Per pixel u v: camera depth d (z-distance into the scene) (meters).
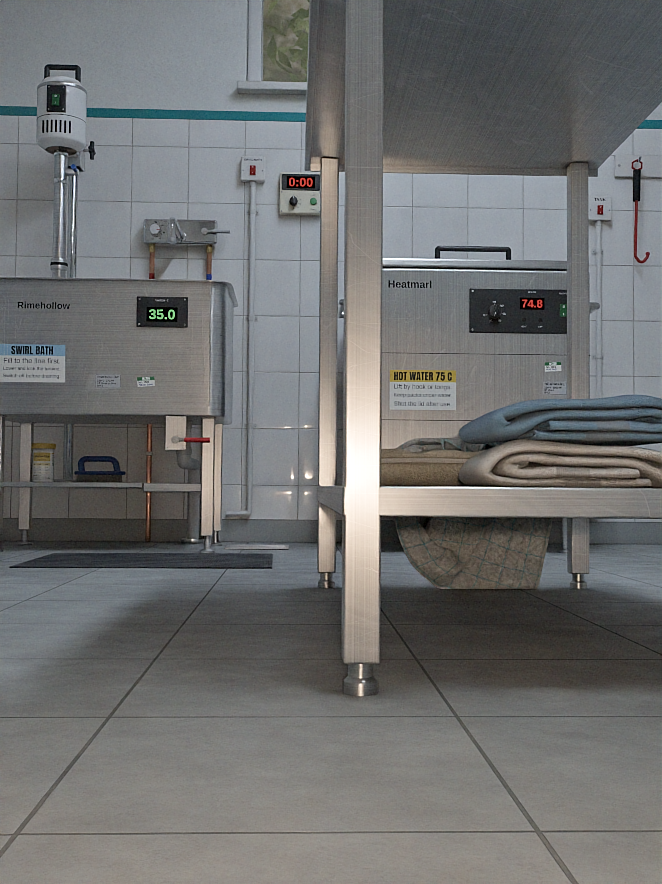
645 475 1.120
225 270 3.693
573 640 1.362
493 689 1.028
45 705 0.938
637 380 3.733
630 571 2.497
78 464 3.303
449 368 3.137
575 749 0.795
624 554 3.135
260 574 2.332
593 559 2.905
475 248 3.197
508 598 1.869
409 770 0.732
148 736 0.826
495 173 2.119
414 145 1.987
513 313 3.145
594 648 1.295
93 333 3.043
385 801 0.660
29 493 3.385
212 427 3.077
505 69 1.623
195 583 2.108
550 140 1.954
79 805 0.648
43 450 3.171
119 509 3.643
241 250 3.698
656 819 0.629
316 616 1.590
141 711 0.916
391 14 1.437
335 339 2.048
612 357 3.733
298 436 3.678
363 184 1.009
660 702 0.972
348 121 1.012
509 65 1.608
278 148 3.719
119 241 3.683
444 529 2.081
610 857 0.564
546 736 0.836
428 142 1.970
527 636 1.395
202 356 3.053
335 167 2.062
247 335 3.686
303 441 3.678
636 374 3.734
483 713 0.919
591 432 1.112
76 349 3.039
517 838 0.593
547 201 3.748
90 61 3.714
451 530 2.085
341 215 3.717
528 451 1.114
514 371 3.144
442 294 3.146
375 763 0.750
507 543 2.071
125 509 3.644
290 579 2.214
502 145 1.984
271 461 3.671
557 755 0.777
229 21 3.739
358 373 1.001
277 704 0.950
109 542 3.570
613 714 0.919
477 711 0.926
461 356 3.140
